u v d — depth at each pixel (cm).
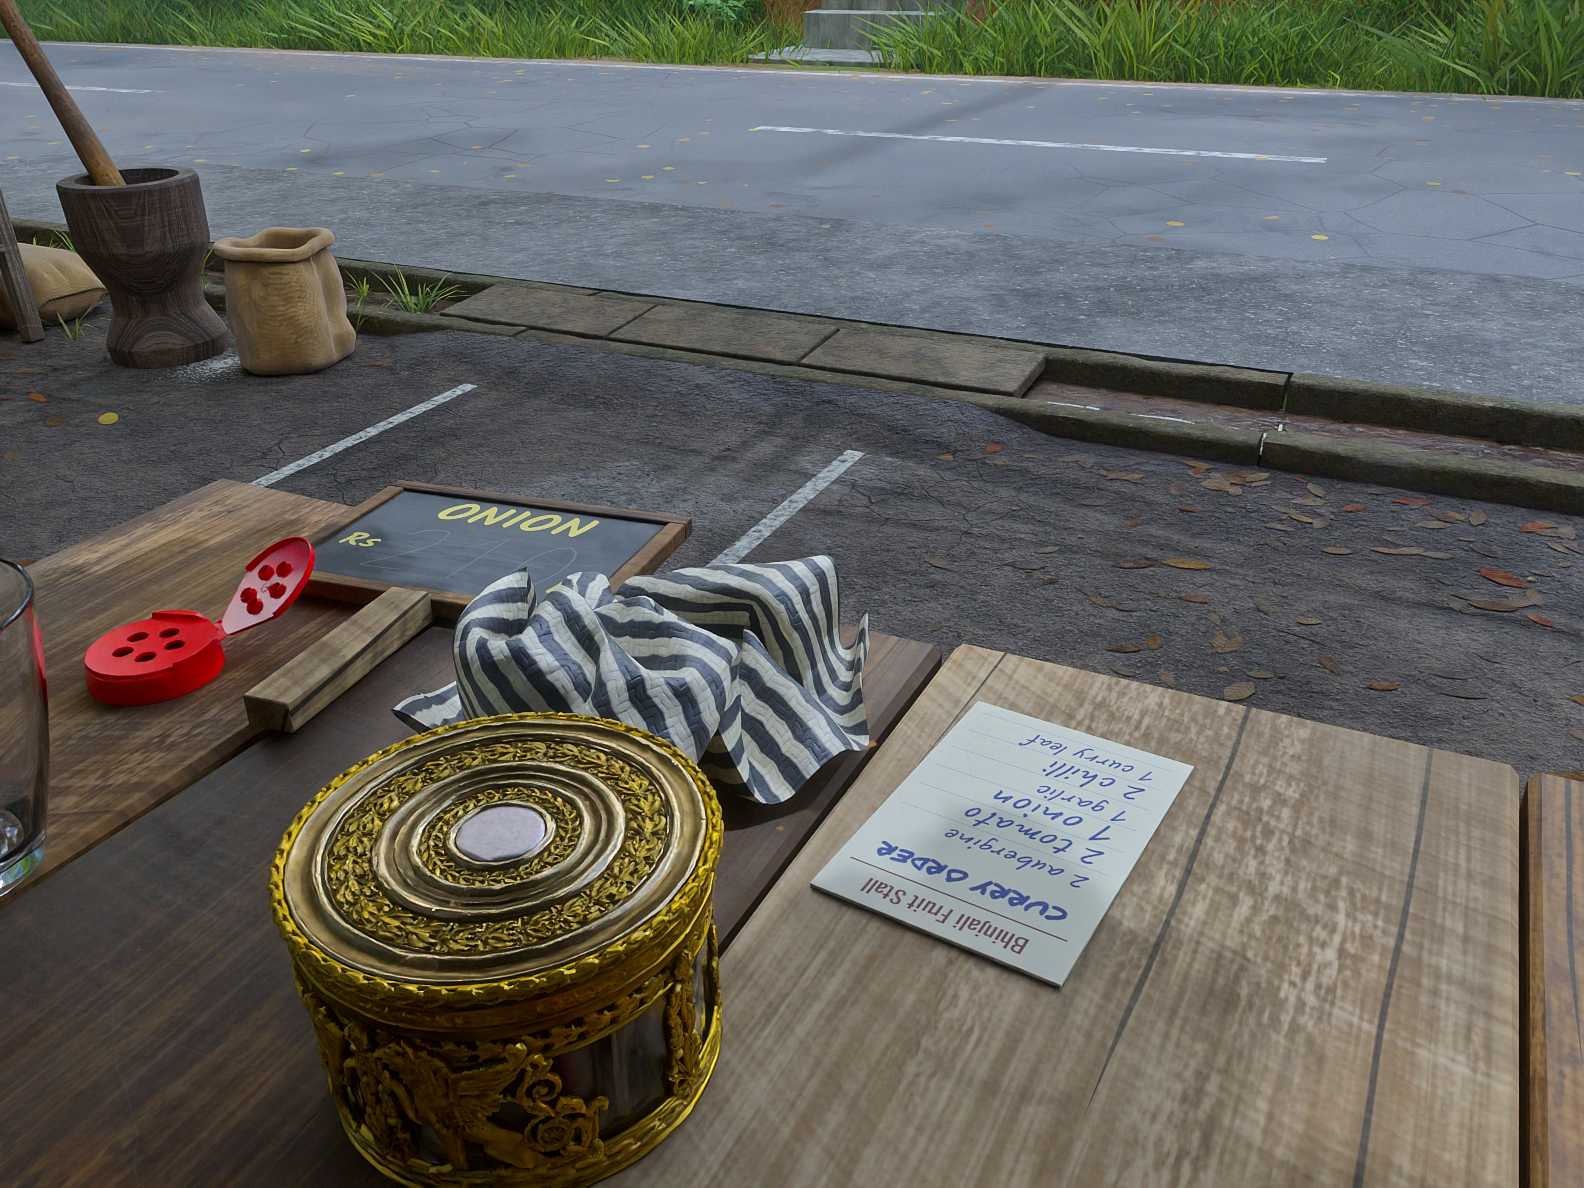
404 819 29.2
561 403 316.0
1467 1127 29.0
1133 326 341.5
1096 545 241.8
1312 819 38.7
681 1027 28.1
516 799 29.6
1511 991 32.6
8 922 35.7
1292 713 191.0
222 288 398.4
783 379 316.2
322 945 25.6
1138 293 370.1
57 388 332.6
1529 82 735.7
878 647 48.1
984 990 32.9
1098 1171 28.2
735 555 240.5
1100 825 38.4
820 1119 29.5
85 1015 32.6
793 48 971.9
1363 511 253.2
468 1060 25.7
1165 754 41.8
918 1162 28.4
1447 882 36.2
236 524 58.7
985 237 435.1
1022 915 35.0
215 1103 30.1
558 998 25.3
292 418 309.9
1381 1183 27.8
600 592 42.6
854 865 37.0
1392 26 880.8
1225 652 206.7
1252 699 194.5
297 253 326.1
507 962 25.2
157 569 54.8
